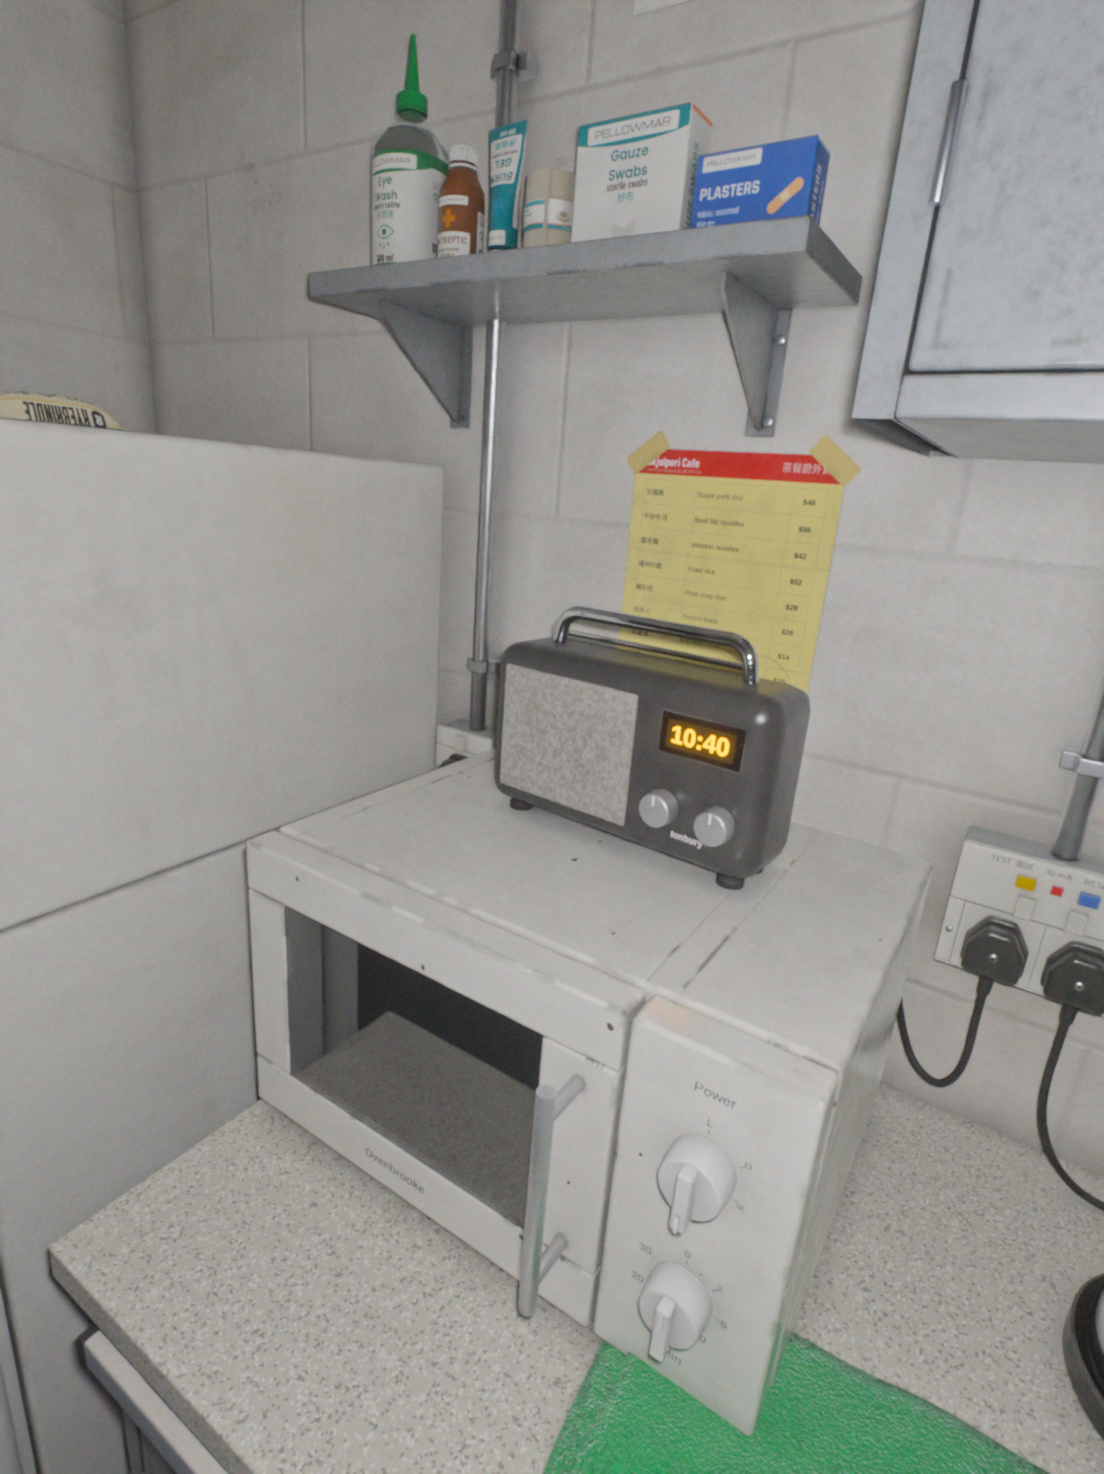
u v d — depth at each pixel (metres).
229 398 1.117
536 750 0.665
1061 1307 0.581
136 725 0.646
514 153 0.709
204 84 1.012
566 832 0.676
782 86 0.655
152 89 1.066
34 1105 0.647
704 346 0.737
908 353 0.414
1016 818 0.679
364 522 0.801
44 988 0.631
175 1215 0.599
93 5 1.035
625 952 0.504
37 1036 0.636
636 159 0.637
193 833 0.715
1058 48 0.351
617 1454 0.452
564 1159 0.501
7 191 1.004
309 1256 0.576
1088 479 0.600
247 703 0.732
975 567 0.655
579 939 0.515
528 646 0.666
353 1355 0.513
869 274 0.650
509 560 0.912
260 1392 0.489
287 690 0.768
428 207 0.762
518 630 0.927
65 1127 0.675
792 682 0.760
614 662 0.621
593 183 0.661
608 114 0.739
